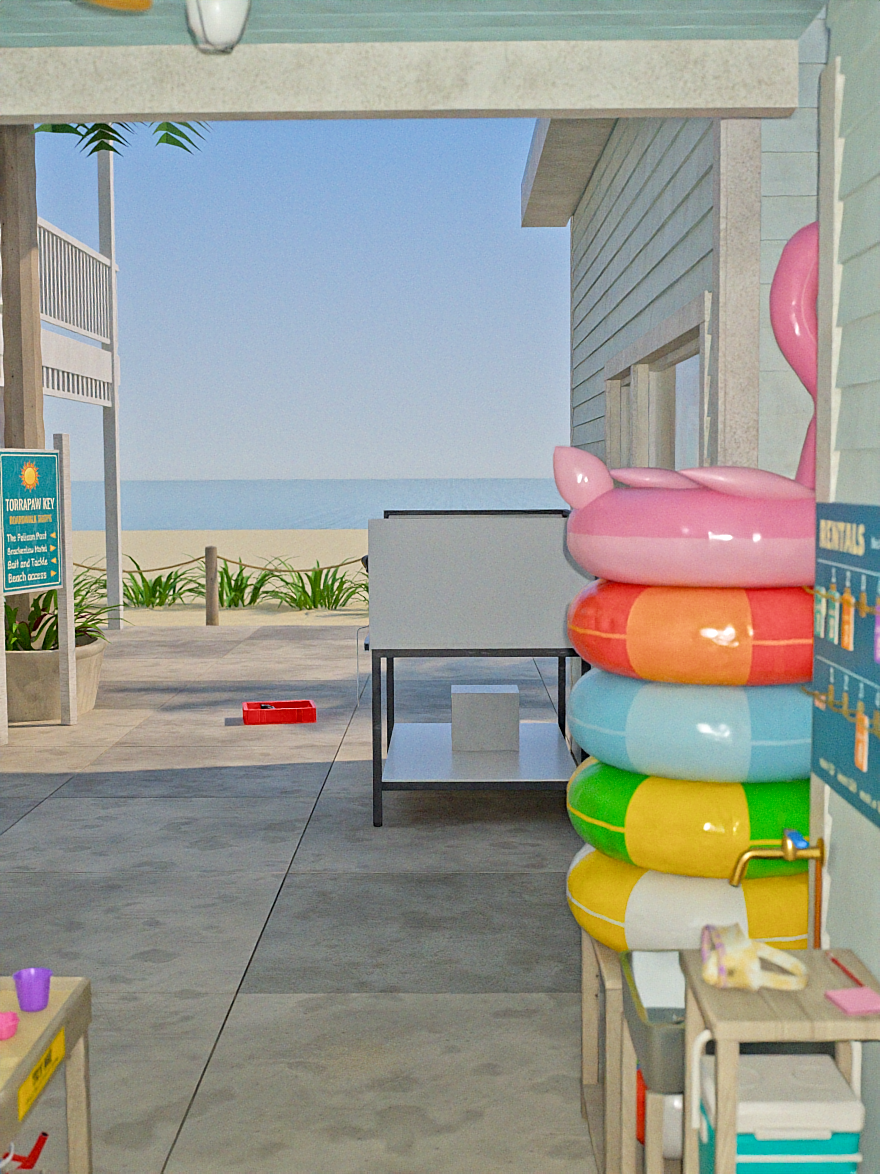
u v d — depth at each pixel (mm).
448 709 9849
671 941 2950
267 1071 3887
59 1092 3756
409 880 5718
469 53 2820
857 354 2389
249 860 6026
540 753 7154
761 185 3564
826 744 2559
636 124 5234
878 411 2276
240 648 13344
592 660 3105
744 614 2870
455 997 4433
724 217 3566
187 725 9270
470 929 5098
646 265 4983
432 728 7872
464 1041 4088
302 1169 3333
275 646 13484
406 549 6465
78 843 6314
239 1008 4349
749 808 2911
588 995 3553
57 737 8866
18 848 6231
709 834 2903
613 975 3004
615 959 3103
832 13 2509
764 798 2928
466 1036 4124
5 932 5081
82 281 13753
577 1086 3780
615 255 5985
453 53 2820
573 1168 3331
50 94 2837
